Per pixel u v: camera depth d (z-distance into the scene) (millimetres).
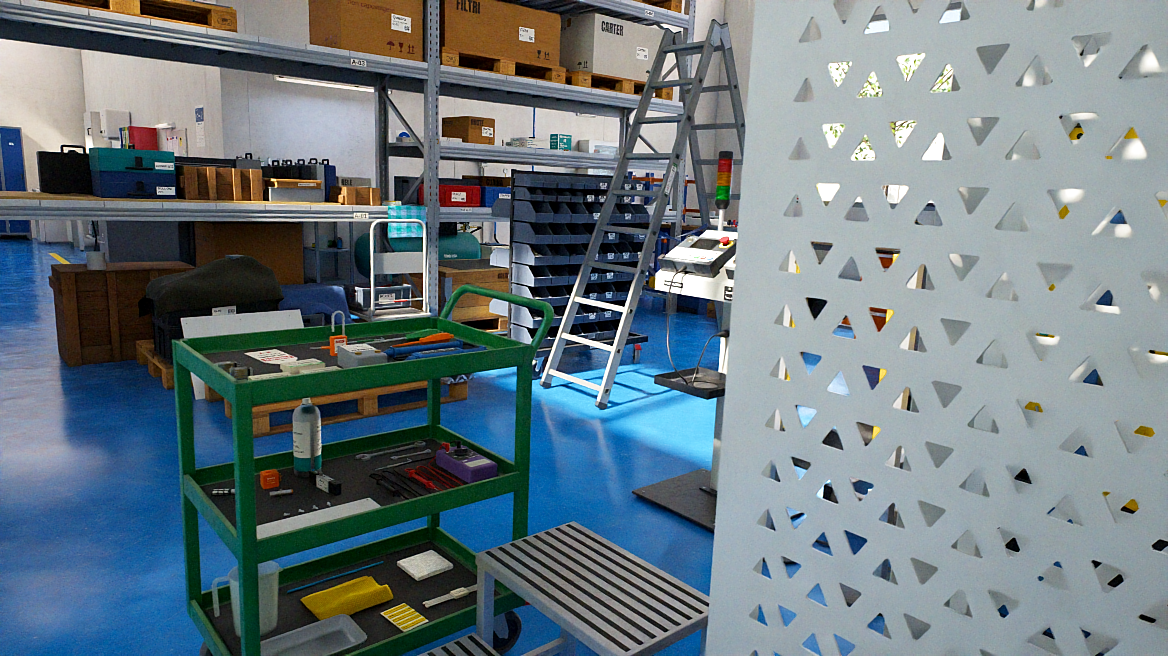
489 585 1766
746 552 1123
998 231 820
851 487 982
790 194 1013
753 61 1039
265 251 5409
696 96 4476
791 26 990
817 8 960
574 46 6831
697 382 3008
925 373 895
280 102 7709
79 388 4328
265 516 1693
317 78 5912
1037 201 790
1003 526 844
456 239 8679
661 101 7179
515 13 6081
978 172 831
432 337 1996
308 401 1910
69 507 2823
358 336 2063
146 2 4580
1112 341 751
